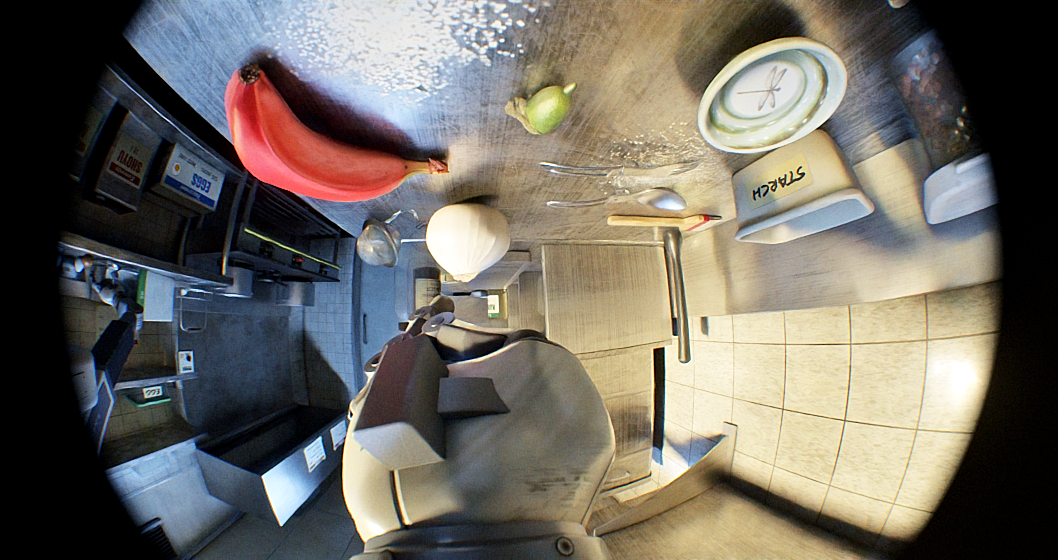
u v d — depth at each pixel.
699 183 0.225
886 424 0.080
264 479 0.610
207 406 0.694
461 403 0.053
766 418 0.256
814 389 0.192
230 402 0.902
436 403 0.052
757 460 0.247
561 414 0.057
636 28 0.079
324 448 1.229
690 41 0.080
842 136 0.104
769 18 0.052
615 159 0.192
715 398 0.368
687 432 0.420
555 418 0.056
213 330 0.890
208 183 0.616
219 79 0.052
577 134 0.162
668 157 0.185
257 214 1.313
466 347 0.097
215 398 0.781
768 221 0.158
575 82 0.116
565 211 0.302
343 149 0.125
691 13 0.065
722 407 0.348
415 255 0.473
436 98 0.120
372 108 0.117
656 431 0.520
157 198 0.387
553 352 0.076
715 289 0.366
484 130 0.153
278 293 1.446
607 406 0.446
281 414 1.368
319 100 0.098
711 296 0.374
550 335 0.417
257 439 1.044
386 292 2.381
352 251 2.255
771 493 0.199
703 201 0.269
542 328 0.704
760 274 0.280
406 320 2.374
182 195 0.472
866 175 0.119
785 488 0.180
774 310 0.255
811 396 0.194
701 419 0.391
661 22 0.073
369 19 0.064
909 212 0.076
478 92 0.120
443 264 0.243
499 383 0.063
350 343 2.093
